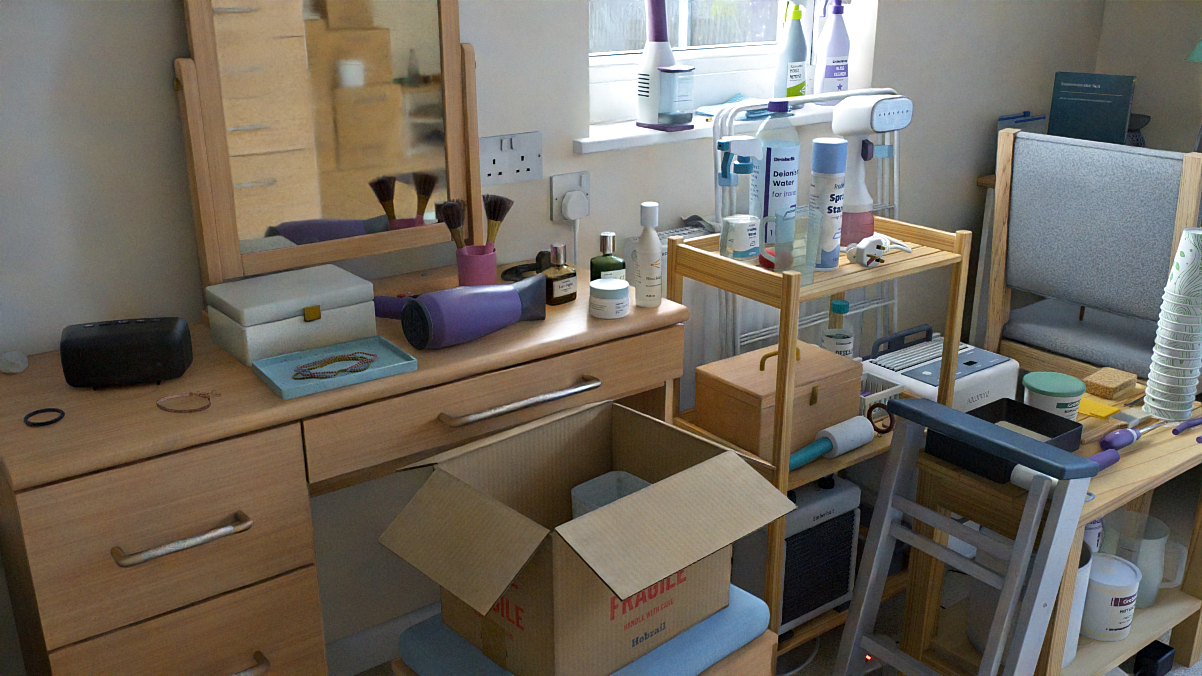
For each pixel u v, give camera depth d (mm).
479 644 1347
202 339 1608
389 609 2070
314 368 1479
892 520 1789
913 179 2674
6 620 1644
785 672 2047
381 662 2073
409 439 1508
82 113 1519
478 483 1388
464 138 1813
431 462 1352
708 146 2239
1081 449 1805
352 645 2023
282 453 1397
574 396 1668
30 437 1283
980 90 2740
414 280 1816
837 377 1952
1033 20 2794
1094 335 2379
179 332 1425
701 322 2243
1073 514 1553
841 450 1895
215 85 1544
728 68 2410
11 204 1496
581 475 1517
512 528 1208
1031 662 1601
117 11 1510
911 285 2787
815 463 1892
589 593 1241
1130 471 1727
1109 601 1862
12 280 1522
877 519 1742
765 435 1875
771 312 2364
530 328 1653
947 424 1637
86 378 1397
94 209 1562
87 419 1332
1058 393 1843
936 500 1791
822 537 1948
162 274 1644
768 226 1911
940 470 1753
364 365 1491
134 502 1297
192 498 1340
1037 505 1530
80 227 1557
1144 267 2184
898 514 1795
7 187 1487
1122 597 1858
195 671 1406
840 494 1953
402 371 1473
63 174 1525
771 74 2470
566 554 1198
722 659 1419
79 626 1298
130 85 1546
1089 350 2346
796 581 1936
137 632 1344
